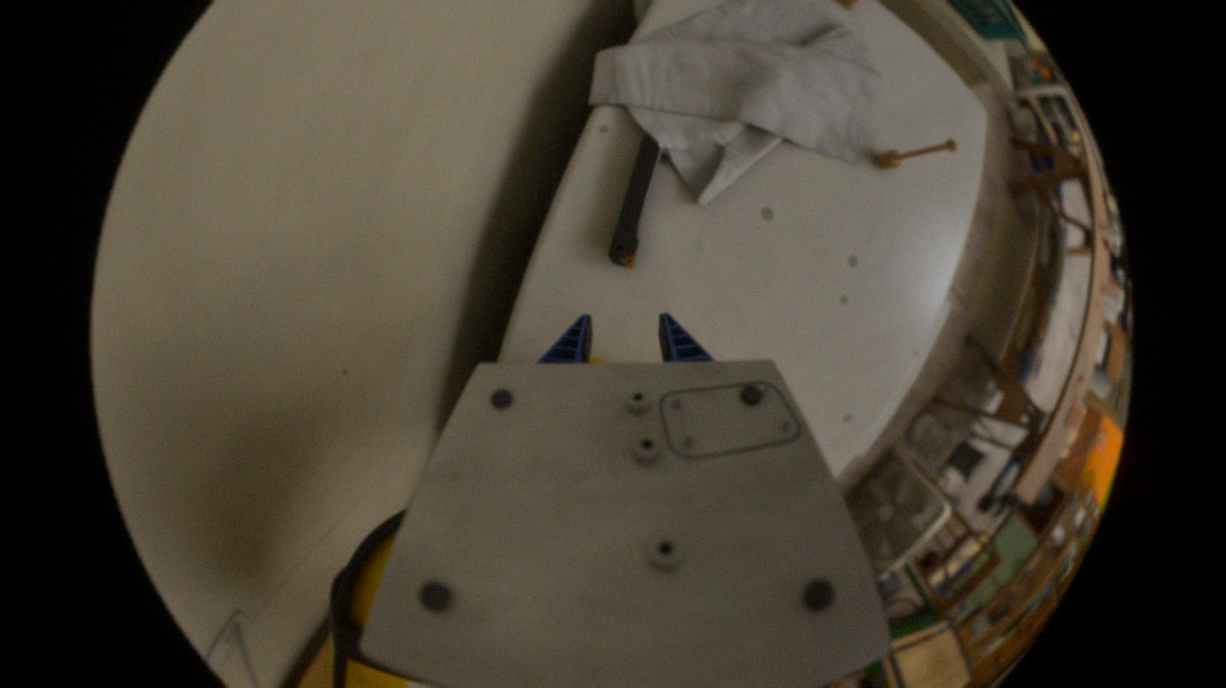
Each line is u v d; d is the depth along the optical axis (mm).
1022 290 846
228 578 64
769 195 260
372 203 175
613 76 234
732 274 287
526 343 329
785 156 246
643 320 309
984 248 860
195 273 59
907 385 313
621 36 402
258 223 92
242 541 94
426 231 256
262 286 109
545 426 75
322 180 124
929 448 1007
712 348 310
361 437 260
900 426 1198
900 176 229
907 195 233
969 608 1109
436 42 138
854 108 212
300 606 150
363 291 205
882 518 1055
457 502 56
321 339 174
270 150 79
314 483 191
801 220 263
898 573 1618
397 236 220
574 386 86
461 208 295
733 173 247
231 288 86
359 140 135
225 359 90
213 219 61
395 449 343
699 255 285
